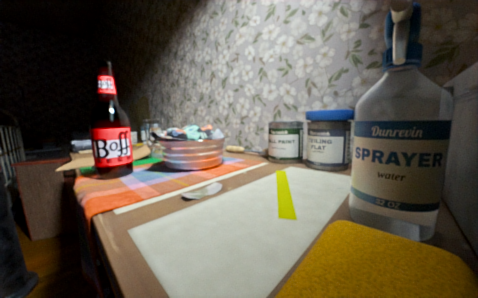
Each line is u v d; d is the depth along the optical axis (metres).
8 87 2.566
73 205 1.460
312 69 0.567
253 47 0.715
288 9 0.592
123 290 0.126
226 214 0.240
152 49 1.371
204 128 0.510
